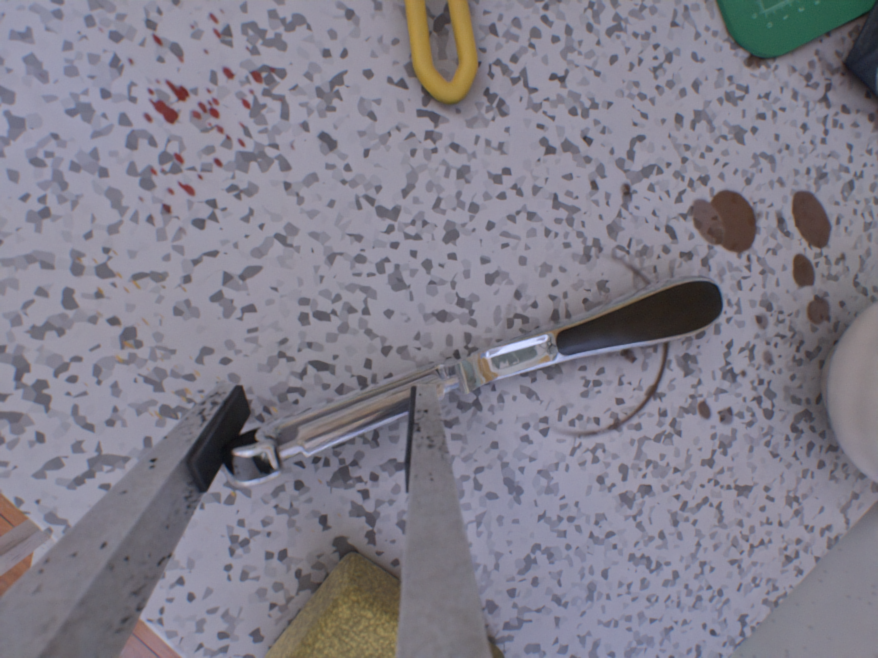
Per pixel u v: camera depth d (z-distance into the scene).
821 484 0.205
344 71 0.148
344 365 0.153
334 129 0.148
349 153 0.150
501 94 0.160
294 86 0.145
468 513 0.167
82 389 0.136
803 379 0.199
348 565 0.146
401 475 0.160
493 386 0.166
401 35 0.151
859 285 0.203
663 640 0.190
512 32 0.160
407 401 0.138
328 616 0.131
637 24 0.171
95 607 0.078
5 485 0.133
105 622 0.080
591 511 0.178
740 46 0.182
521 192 0.164
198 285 0.142
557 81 0.165
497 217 0.162
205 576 0.147
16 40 0.127
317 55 0.146
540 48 0.163
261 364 0.147
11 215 0.129
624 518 0.182
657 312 0.162
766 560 0.200
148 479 0.098
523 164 0.164
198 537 0.146
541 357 0.160
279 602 0.153
